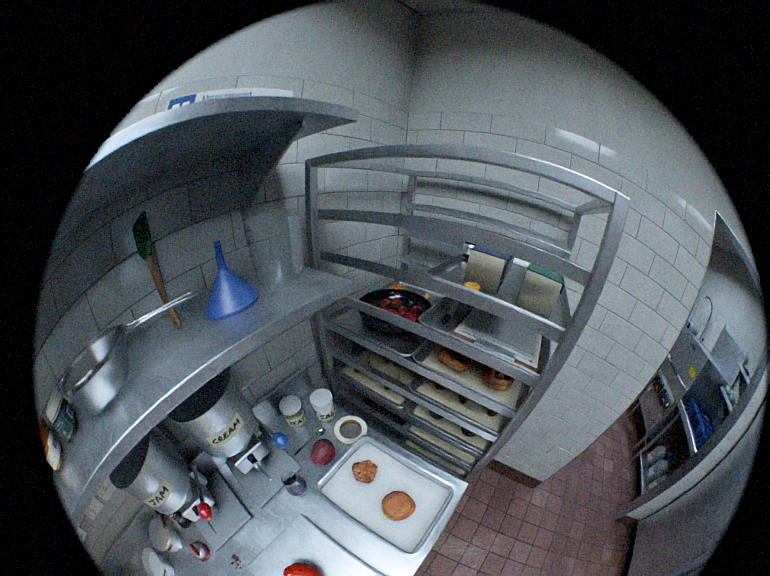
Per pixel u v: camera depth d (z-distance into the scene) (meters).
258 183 0.301
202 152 0.161
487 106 0.424
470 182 0.636
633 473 1.332
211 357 0.240
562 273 0.291
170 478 0.259
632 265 0.476
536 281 0.386
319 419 0.765
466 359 0.614
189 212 0.271
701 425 0.577
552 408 0.997
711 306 0.712
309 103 0.148
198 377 0.224
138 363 0.208
